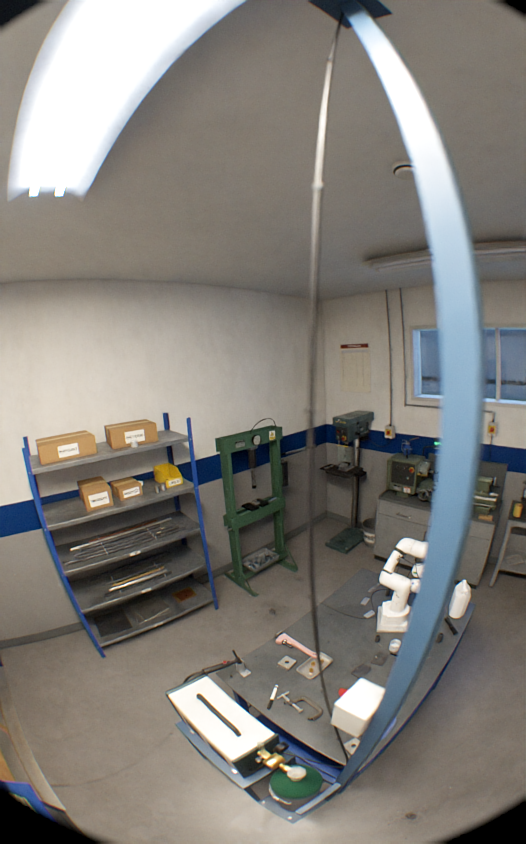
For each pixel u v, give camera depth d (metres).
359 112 0.585
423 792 0.434
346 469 3.307
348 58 0.360
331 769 0.750
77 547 1.890
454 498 0.276
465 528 0.278
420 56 0.291
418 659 0.306
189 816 0.393
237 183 1.037
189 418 2.232
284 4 0.185
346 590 1.608
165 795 0.542
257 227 1.517
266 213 1.346
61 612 1.849
